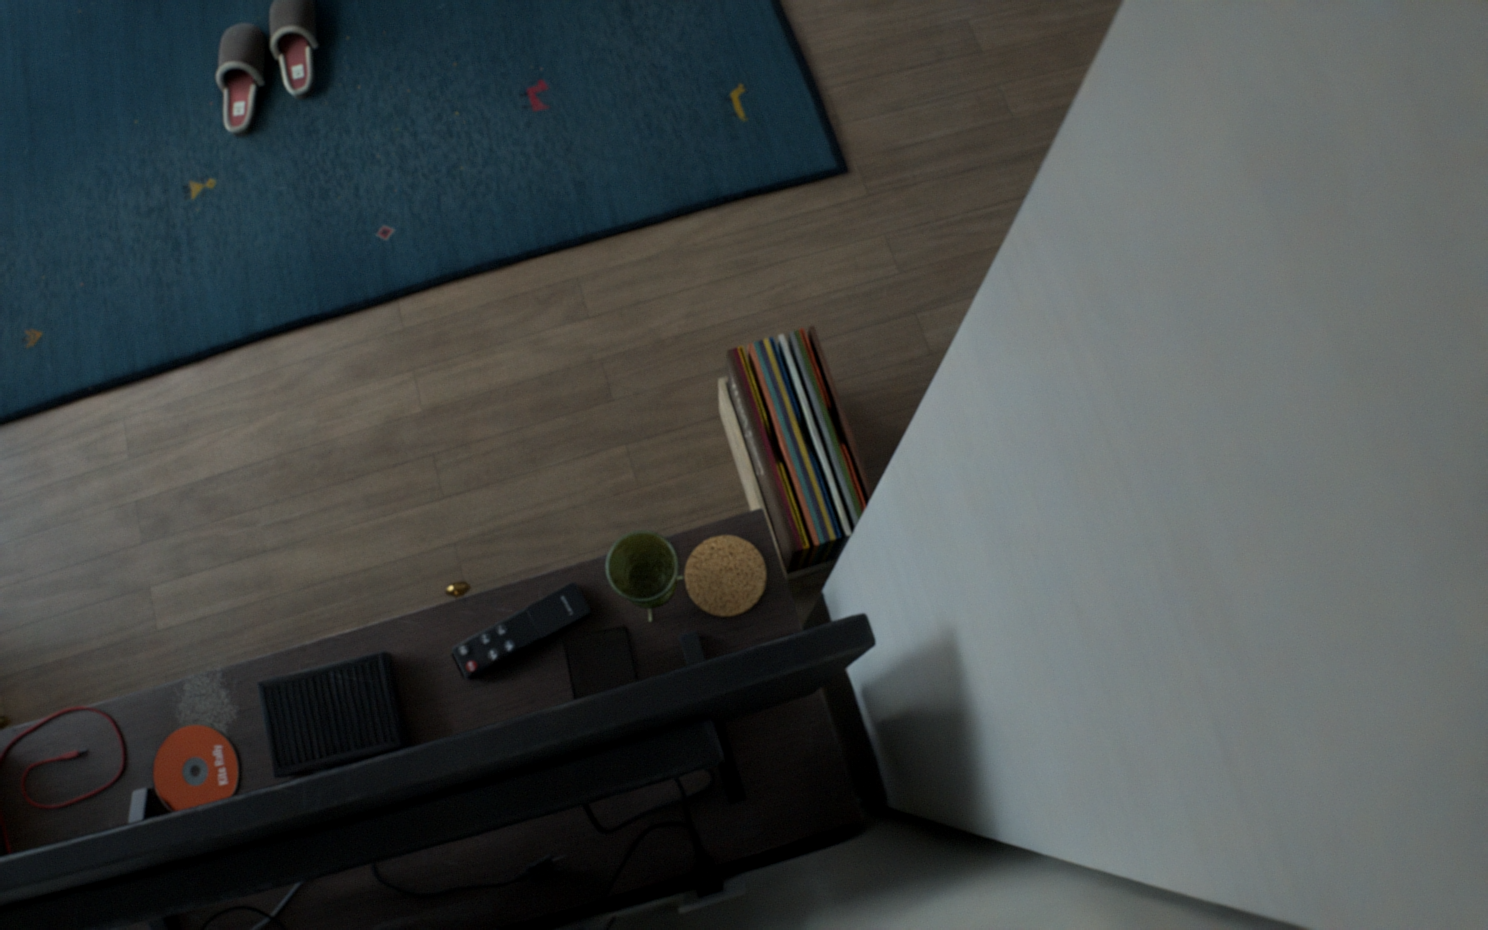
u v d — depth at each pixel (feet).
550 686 4.309
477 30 6.990
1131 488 1.273
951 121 6.781
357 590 6.074
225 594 6.076
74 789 4.213
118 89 6.952
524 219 6.601
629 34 6.956
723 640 4.347
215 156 6.790
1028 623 1.831
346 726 4.170
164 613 6.051
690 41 6.930
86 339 6.460
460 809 2.869
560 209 6.614
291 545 6.145
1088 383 1.311
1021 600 1.835
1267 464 0.959
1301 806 1.049
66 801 4.200
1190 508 1.136
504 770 2.751
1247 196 0.868
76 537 6.174
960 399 1.854
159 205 6.707
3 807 4.192
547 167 6.700
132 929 4.067
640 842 4.151
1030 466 1.605
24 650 6.001
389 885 4.100
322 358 6.435
